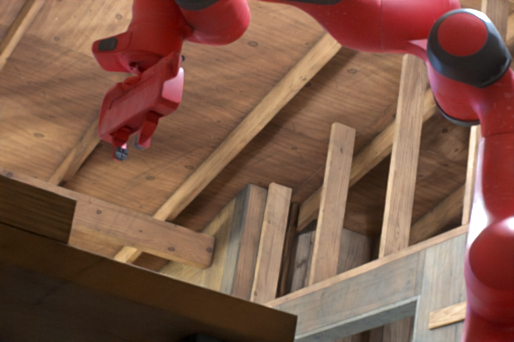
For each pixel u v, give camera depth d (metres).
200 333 1.266
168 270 7.798
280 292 7.038
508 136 1.693
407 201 5.685
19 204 1.172
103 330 1.320
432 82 1.792
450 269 5.030
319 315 5.887
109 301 1.212
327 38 6.019
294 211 7.229
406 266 5.339
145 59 1.882
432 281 5.121
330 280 5.902
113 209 7.040
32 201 1.179
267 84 6.398
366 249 7.502
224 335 1.261
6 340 1.442
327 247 6.150
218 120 6.655
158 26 1.891
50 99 6.551
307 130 6.700
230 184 7.133
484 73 1.710
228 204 7.281
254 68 6.298
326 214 6.200
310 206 7.151
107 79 6.404
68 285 1.184
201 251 7.226
